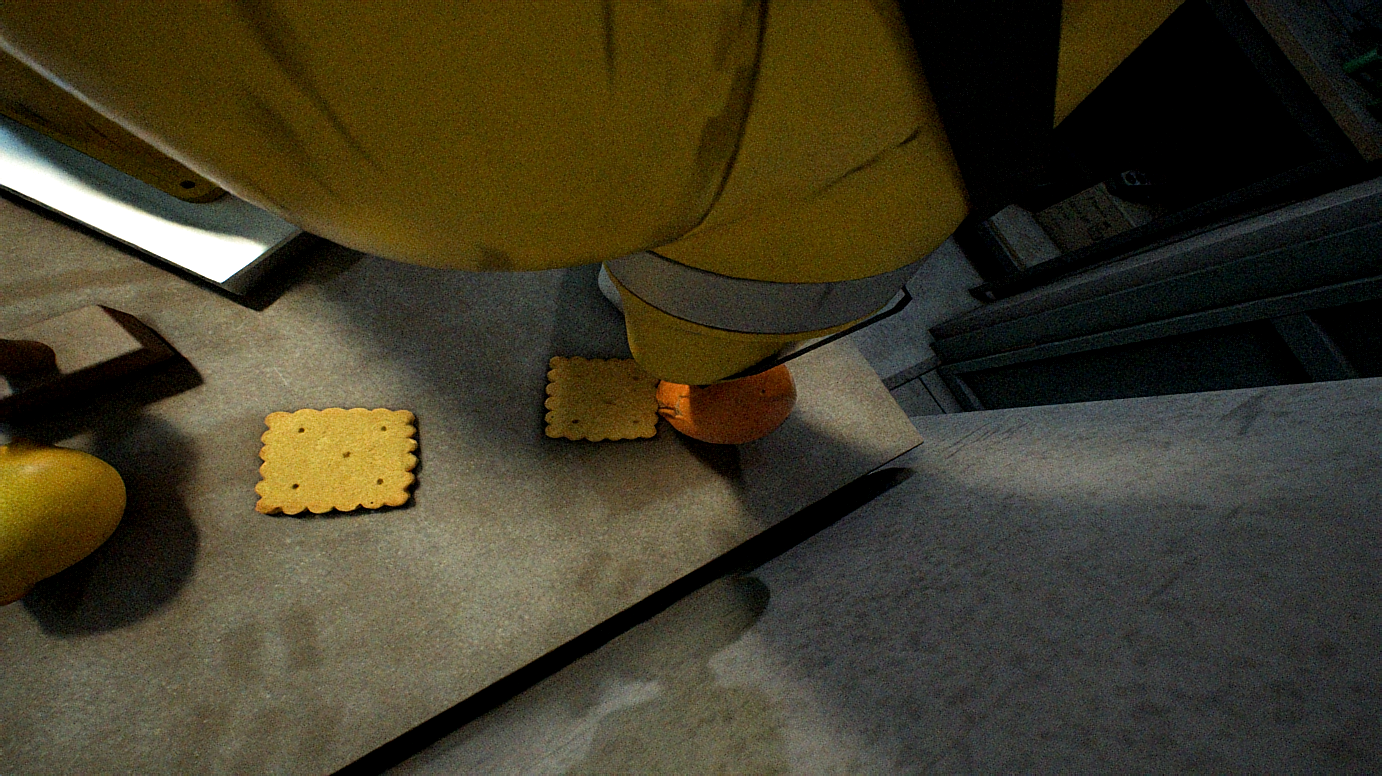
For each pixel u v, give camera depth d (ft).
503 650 0.669
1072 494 0.656
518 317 0.784
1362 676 0.305
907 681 0.447
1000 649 0.441
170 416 0.621
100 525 0.513
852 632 0.550
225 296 0.670
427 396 0.716
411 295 0.743
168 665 0.565
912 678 0.448
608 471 0.769
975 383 4.463
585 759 0.517
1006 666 0.420
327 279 0.713
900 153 0.172
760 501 0.834
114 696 0.546
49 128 0.597
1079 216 4.380
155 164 0.624
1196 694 0.334
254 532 0.618
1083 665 0.391
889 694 0.441
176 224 0.629
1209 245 2.747
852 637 0.542
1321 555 0.405
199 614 0.584
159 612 0.574
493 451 0.725
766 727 0.460
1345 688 0.302
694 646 0.655
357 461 0.653
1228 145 4.186
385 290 0.734
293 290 0.697
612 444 0.781
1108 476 0.666
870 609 0.580
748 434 0.668
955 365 4.416
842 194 0.193
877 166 0.177
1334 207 2.313
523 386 0.761
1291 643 0.343
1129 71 4.417
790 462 0.869
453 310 0.757
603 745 0.528
